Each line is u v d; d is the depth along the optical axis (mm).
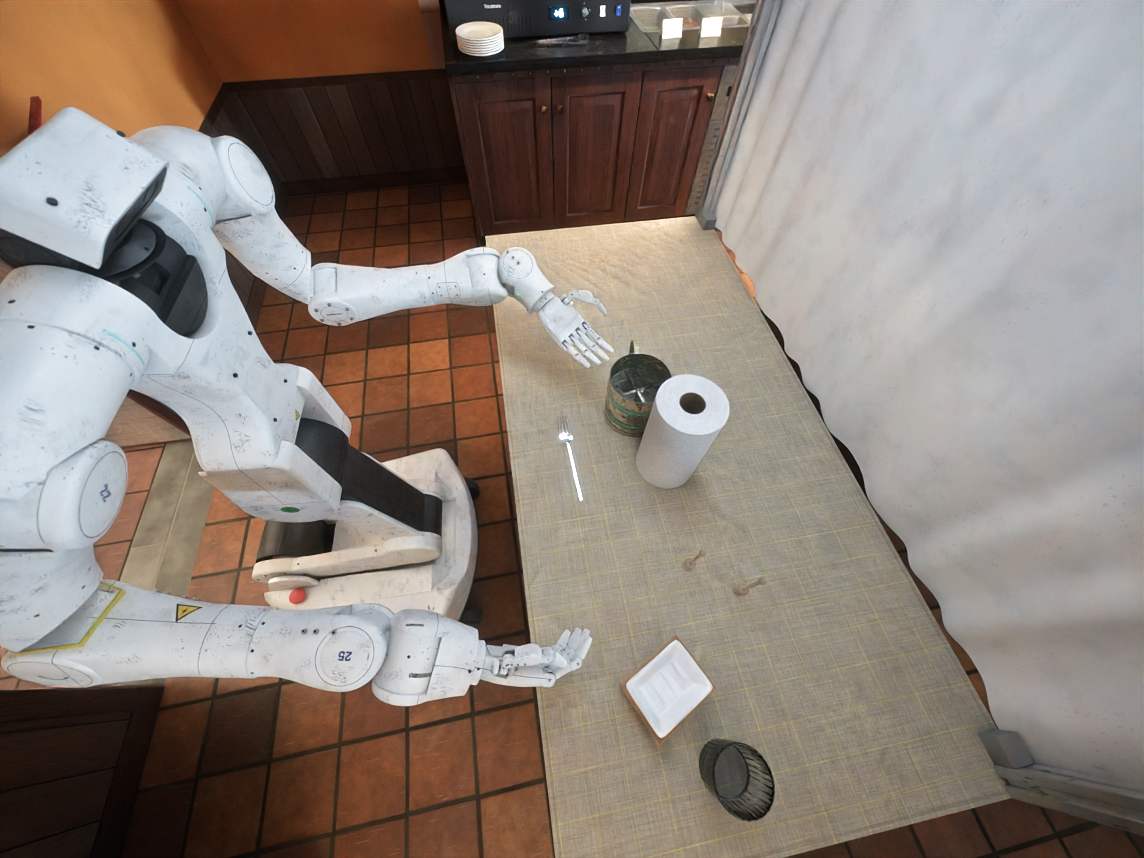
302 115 2370
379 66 2255
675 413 690
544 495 857
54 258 354
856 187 801
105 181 349
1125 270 470
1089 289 502
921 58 646
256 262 661
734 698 681
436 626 528
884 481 820
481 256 833
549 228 2398
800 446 924
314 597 1126
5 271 1107
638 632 729
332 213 2632
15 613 379
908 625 741
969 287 618
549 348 1060
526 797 1209
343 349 2062
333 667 483
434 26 2163
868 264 797
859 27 746
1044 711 602
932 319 679
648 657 710
